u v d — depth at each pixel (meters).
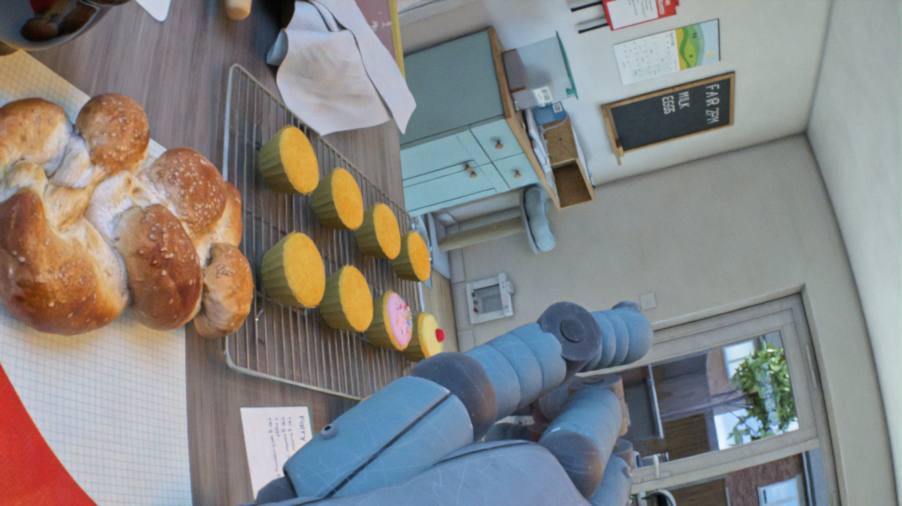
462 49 2.567
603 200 3.969
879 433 2.916
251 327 0.507
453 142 2.501
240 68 0.548
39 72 0.336
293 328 0.568
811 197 3.490
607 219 3.921
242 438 0.457
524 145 2.564
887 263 2.639
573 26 2.617
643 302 3.673
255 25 0.621
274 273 0.503
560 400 0.156
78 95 0.369
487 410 0.120
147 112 0.438
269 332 0.530
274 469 0.482
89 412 0.324
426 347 0.731
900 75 2.000
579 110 3.216
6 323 0.283
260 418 0.485
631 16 2.510
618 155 3.519
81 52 0.376
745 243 3.564
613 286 3.776
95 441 0.322
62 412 0.305
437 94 2.535
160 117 0.452
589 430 0.121
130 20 0.432
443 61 2.579
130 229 0.317
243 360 0.486
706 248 3.643
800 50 2.840
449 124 2.469
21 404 0.275
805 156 3.576
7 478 0.244
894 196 2.386
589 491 0.112
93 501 0.297
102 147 0.309
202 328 0.410
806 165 3.558
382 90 0.752
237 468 0.440
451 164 2.661
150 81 0.447
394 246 0.707
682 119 3.364
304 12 0.617
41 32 0.272
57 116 0.300
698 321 3.731
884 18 1.979
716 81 3.050
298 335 0.545
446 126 2.471
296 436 0.525
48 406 0.296
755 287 3.464
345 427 0.107
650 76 2.984
